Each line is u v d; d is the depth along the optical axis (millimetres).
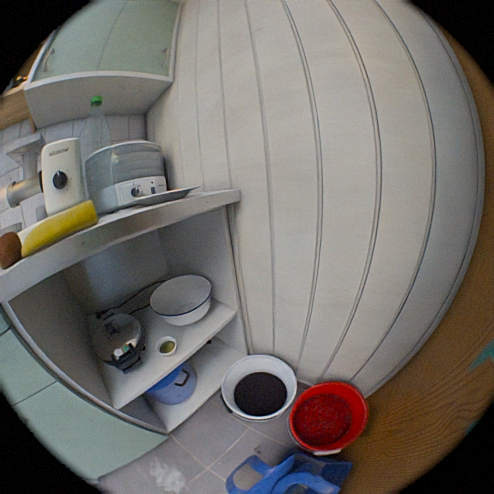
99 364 291
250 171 376
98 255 542
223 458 258
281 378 567
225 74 290
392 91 128
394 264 248
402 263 236
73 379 119
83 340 301
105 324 343
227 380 504
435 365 126
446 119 79
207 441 336
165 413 385
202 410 495
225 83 304
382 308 286
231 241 503
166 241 760
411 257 220
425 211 180
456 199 125
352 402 345
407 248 222
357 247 291
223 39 226
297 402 378
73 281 433
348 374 405
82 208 148
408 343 249
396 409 156
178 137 485
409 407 117
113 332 347
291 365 573
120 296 646
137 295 680
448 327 141
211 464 221
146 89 375
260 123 311
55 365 92
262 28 166
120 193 362
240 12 141
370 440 138
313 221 332
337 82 181
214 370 637
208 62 291
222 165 418
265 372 615
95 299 528
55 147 142
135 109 491
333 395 422
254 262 477
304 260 377
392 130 168
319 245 346
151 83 349
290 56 193
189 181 525
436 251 179
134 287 714
